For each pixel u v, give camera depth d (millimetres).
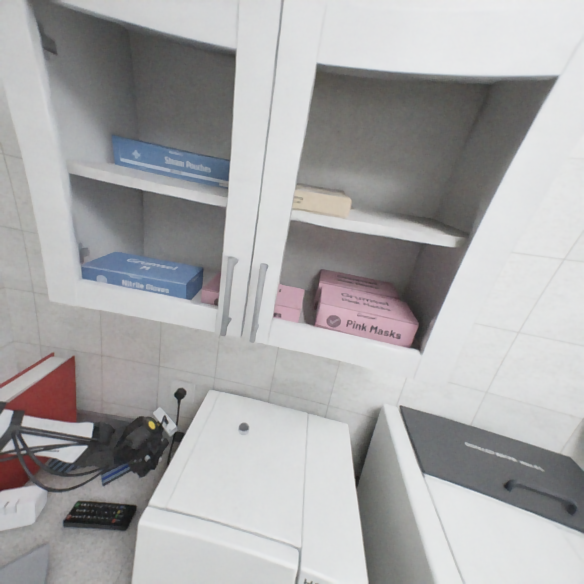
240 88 456
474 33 405
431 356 559
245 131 473
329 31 421
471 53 410
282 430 886
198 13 437
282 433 877
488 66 412
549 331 815
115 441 812
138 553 681
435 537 628
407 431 849
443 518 661
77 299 632
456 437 843
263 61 441
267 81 448
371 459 941
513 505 720
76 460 775
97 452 784
